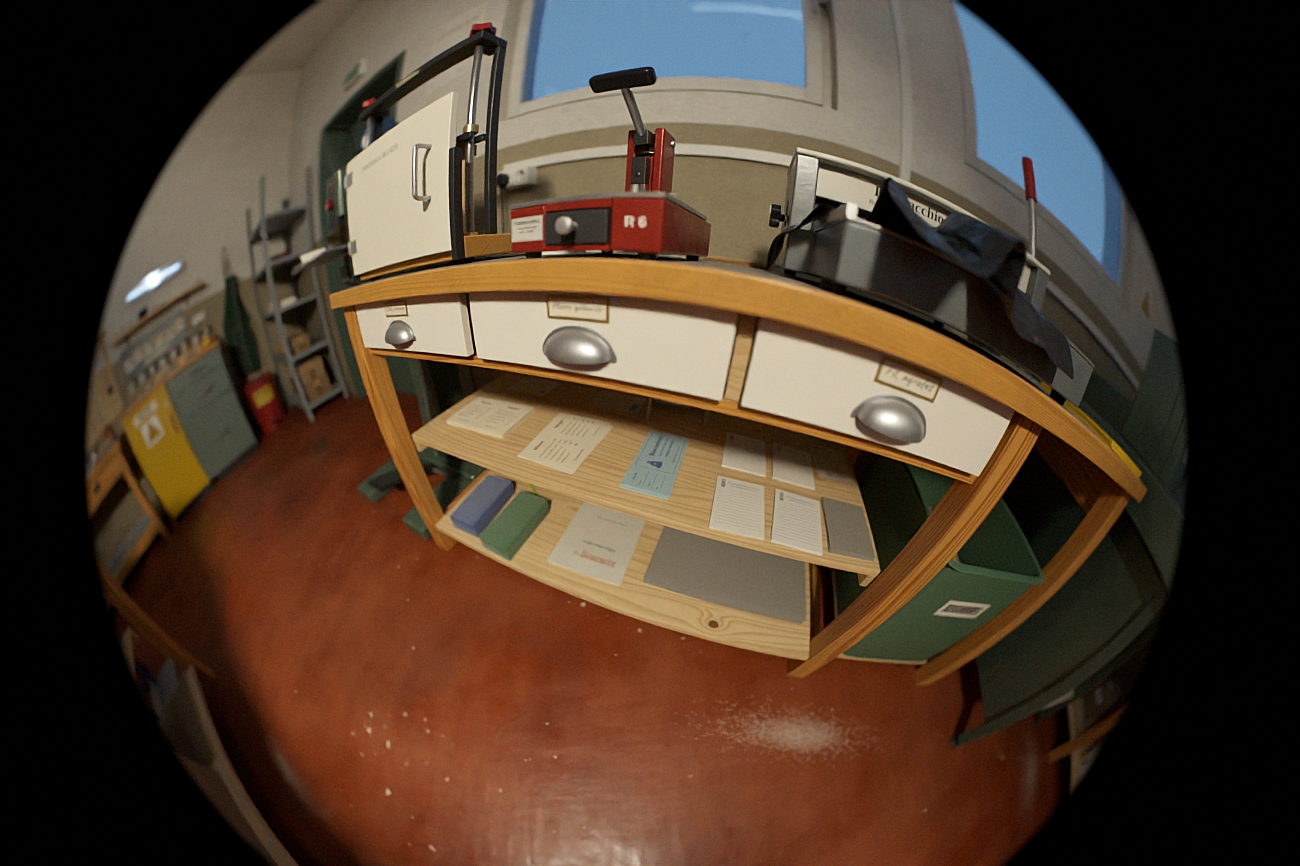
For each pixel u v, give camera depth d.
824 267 0.264
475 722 0.545
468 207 0.360
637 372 0.359
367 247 0.401
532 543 0.875
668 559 0.846
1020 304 0.131
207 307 0.684
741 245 0.718
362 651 0.604
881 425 0.265
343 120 0.639
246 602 0.522
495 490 0.963
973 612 0.385
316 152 0.724
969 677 0.518
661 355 0.337
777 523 0.559
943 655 0.522
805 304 0.235
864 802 0.333
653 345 0.334
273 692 0.350
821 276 0.278
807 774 0.448
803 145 0.493
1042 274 0.162
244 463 1.124
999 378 0.177
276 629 0.520
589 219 0.272
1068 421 0.136
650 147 0.337
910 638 0.499
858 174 0.263
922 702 0.519
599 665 0.723
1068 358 0.109
